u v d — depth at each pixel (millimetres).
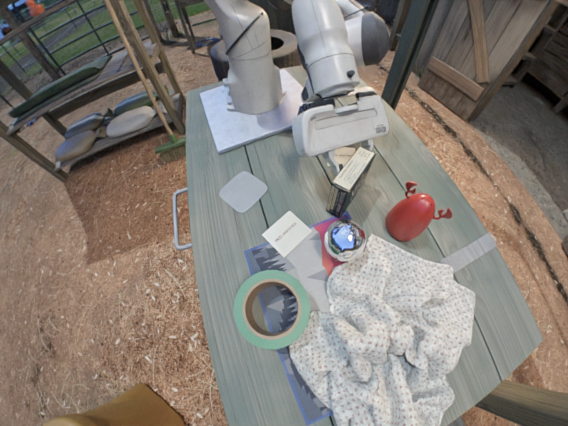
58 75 1956
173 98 1360
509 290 300
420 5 496
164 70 1263
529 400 249
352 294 283
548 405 208
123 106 1235
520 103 1693
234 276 333
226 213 387
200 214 387
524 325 267
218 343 284
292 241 357
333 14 241
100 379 659
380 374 234
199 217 384
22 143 845
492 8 798
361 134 341
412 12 538
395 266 328
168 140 1329
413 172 428
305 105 409
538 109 1683
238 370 267
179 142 1146
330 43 259
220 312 306
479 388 232
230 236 366
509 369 237
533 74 1757
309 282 326
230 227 374
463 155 1236
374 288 294
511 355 247
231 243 359
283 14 1991
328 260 342
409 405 191
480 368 246
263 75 432
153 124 1220
